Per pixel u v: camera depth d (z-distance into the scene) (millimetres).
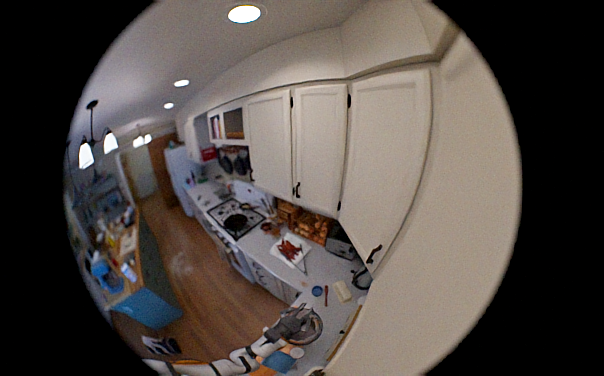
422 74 154
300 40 467
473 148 62
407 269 187
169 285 1169
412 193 281
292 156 840
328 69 485
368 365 58
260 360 336
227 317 1105
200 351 533
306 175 815
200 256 1928
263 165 1009
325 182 756
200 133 1793
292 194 951
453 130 111
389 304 172
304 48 484
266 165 990
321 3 191
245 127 995
